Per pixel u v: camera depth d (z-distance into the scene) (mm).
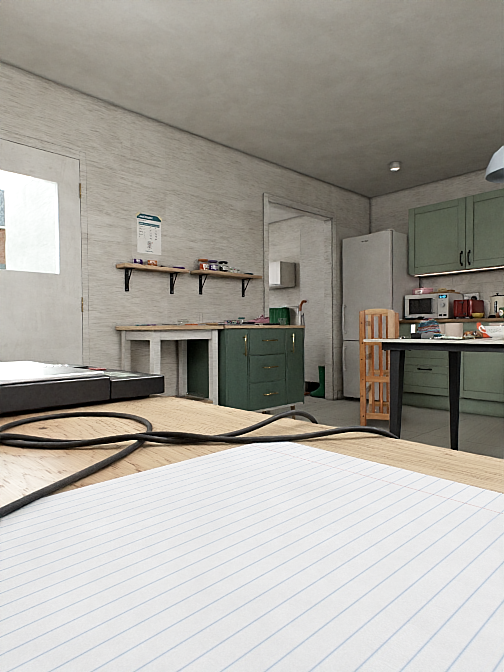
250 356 3489
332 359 5092
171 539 174
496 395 4069
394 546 167
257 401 3540
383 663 110
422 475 246
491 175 2437
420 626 124
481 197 4392
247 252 4180
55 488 226
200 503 208
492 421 3932
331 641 118
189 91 3095
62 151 3019
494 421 3932
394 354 2381
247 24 2438
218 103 3256
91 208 3151
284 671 108
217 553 162
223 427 369
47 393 450
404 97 3213
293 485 231
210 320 3875
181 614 129
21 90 2853
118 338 3285
